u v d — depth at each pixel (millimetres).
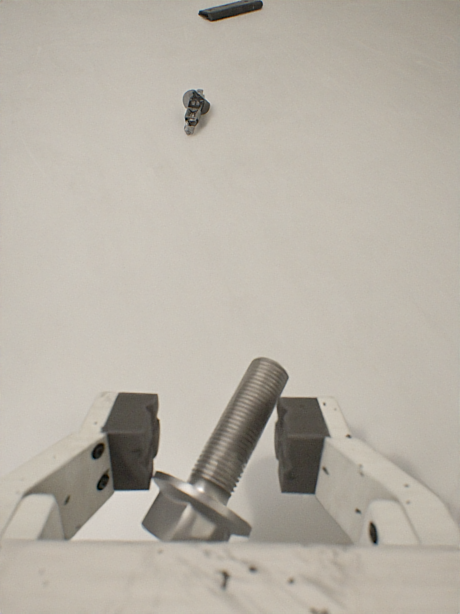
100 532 153
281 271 235
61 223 262
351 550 53
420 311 216
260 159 306
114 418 88
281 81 386
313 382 191
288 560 51
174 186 286
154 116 347
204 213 267
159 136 327
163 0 537
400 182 286
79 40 454
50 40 454
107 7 521
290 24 479
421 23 477
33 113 352
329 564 51
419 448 171
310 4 522
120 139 325
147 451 88
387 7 512
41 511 65
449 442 173
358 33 459
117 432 84
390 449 171
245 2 507
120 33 465
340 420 90
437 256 241
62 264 240
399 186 284
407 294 223
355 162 302
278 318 214
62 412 183
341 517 85
